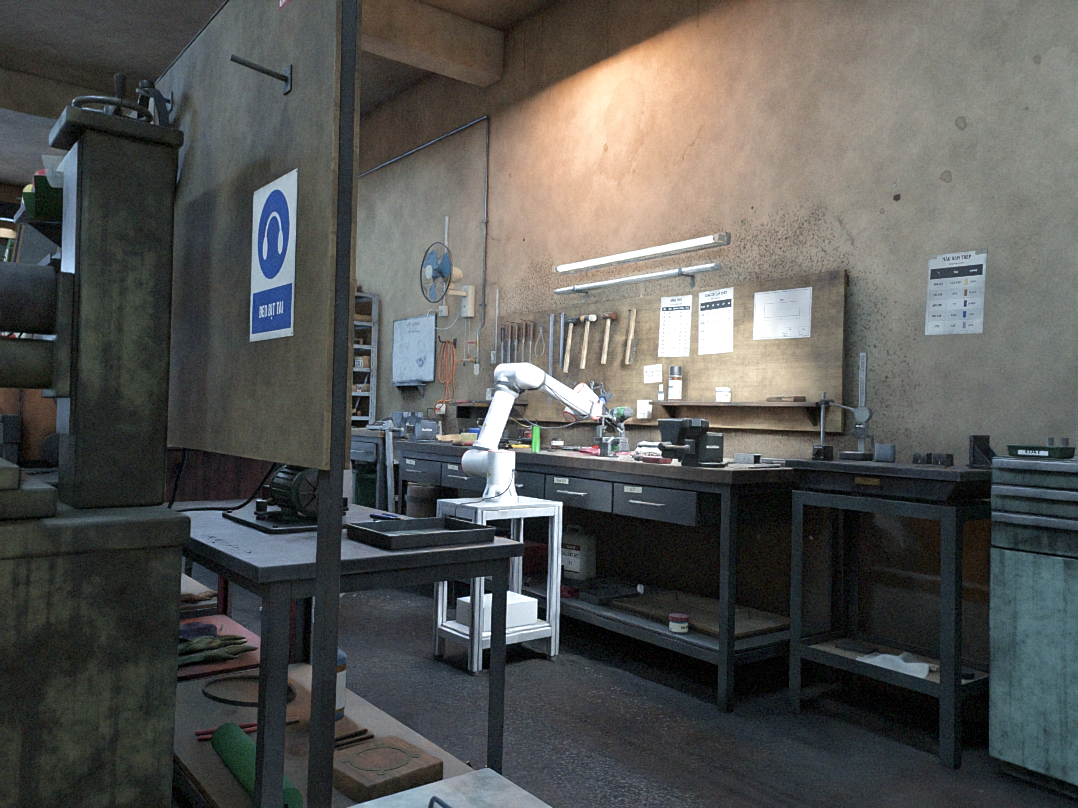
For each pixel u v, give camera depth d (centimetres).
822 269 357.8
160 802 144.2
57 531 133.8
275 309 138.5
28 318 149.7
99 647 138.4
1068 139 286.0
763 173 383.8
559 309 492.5
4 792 131.0
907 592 324.4
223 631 315.7
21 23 567.3
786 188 373.6
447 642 384.9
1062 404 284.4
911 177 328.3
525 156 529.8
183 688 249.4
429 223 622.8
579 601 379.0
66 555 135.5
